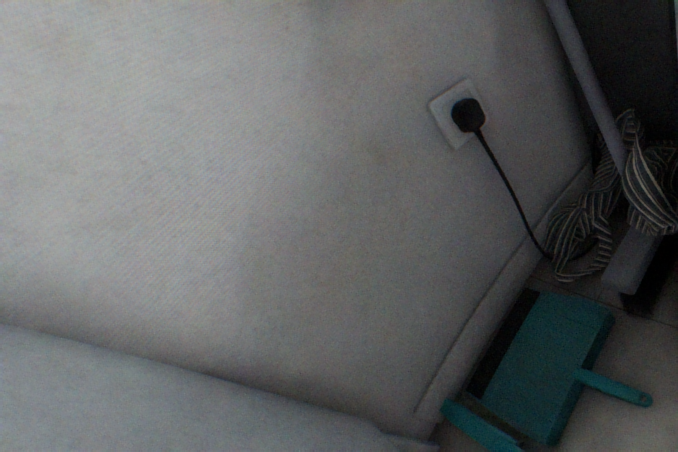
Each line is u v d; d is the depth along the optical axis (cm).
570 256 60.1
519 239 56.6
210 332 12.9
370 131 24.5
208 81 9.5
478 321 49.6
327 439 19.0
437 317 41.6
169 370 9.3
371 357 30.9
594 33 42.2
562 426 43.2
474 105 34.1
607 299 56.9
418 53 26.0
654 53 42.6
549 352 51.2
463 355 47.4
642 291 52.1
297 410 18.9
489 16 32.3
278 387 19.0
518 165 50.3
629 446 42.2
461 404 41.6
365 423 27.9
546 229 62.1
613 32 41.2
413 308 36.9
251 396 14.8
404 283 34.7
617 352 51.0
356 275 27.5
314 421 19.7
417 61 26.3
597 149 65.6
